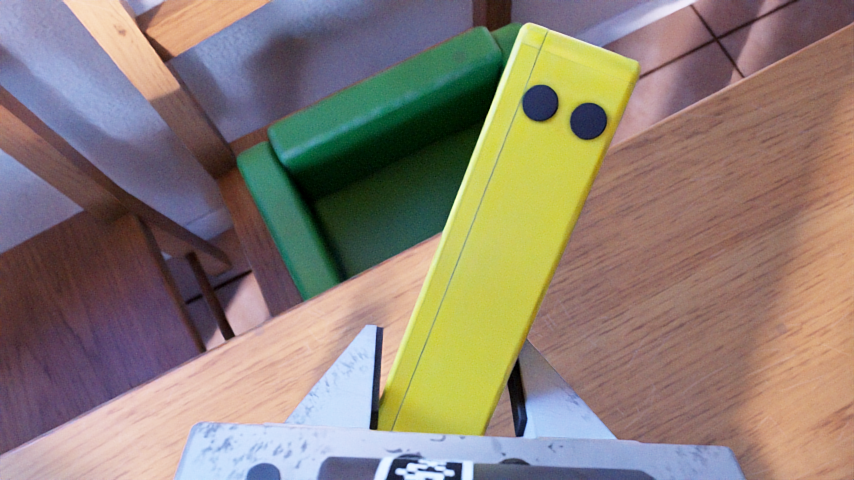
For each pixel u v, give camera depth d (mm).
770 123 483
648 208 470
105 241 787
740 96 490
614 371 441
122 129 854
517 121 152
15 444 729
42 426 733
